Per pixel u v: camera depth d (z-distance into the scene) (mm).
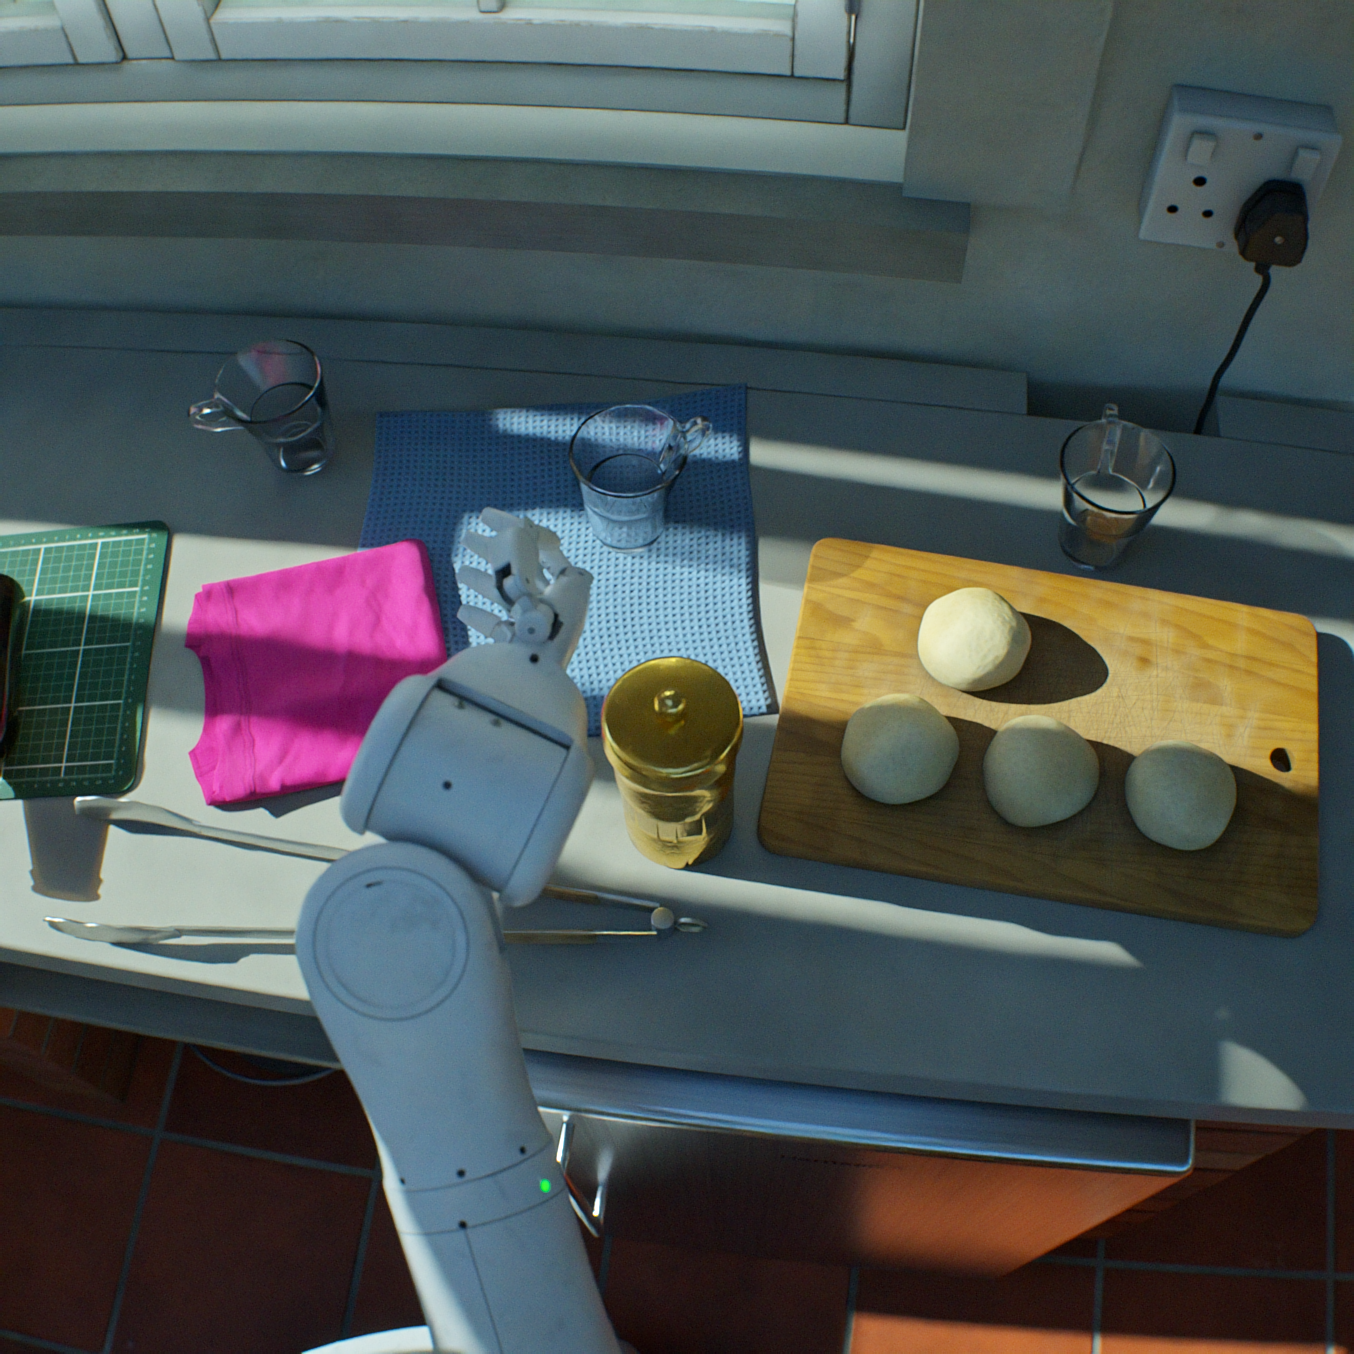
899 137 1035
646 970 917
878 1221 1236
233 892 952
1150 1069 870
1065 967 906
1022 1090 872
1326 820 948
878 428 1125
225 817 979
